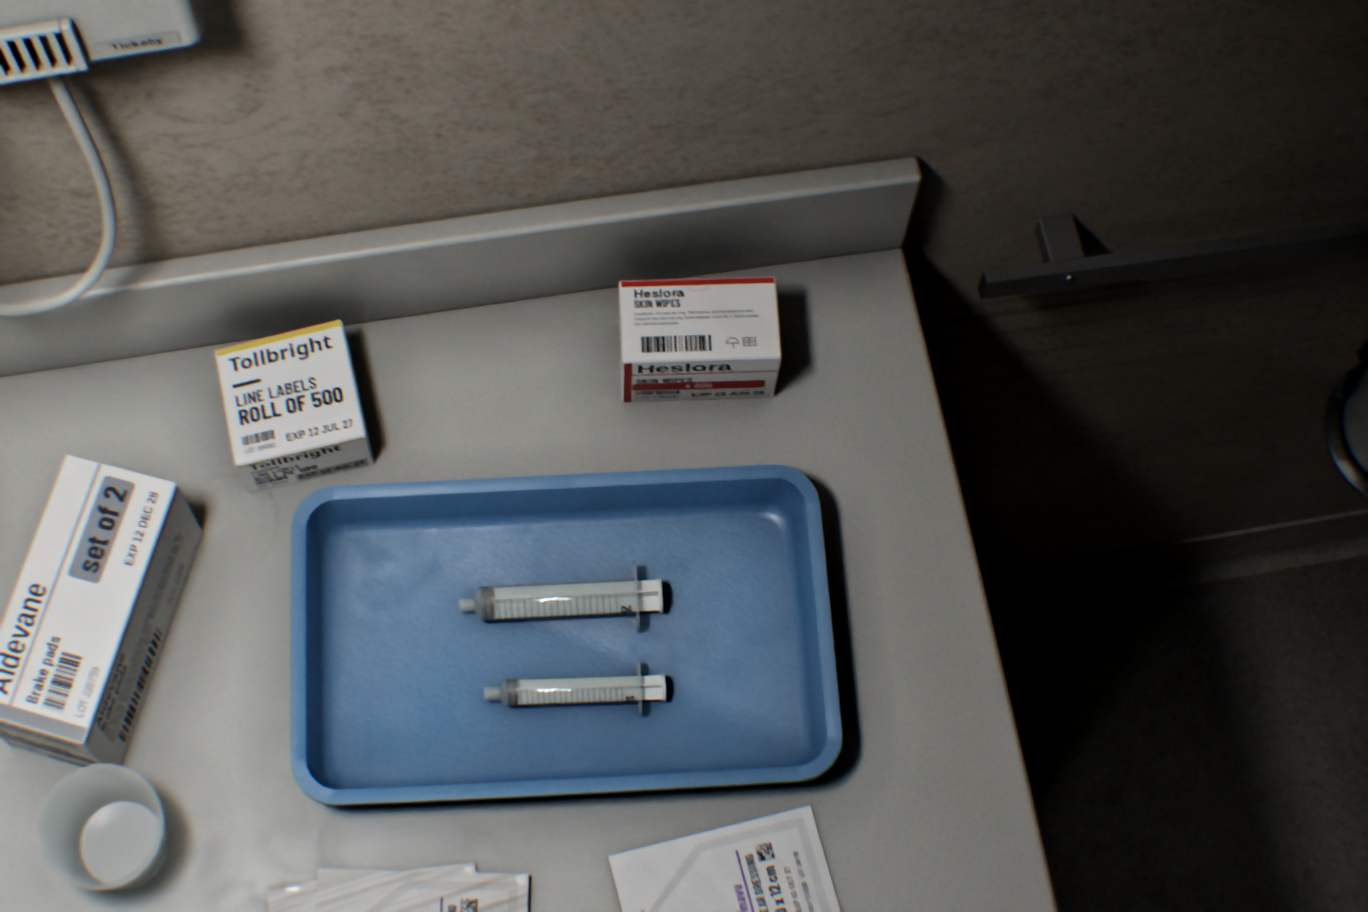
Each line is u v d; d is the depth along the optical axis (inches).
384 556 45.70
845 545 46.28
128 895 42.59
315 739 43.37
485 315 48.36
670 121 43.34
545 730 44.20
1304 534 82.31
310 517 44.81
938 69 43.13
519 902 42.58
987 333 57.12
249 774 43.76
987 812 43.88
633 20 39.46
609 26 39.52
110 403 47.19
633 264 47.70
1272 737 81.11
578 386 47.68
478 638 45.00
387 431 47.10
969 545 46.37
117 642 41.61
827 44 41.48
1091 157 48.10
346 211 44.52
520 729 44.20
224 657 44.80
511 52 39.78
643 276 48.38
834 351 48.23
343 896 42.50
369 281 46.18
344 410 45.35
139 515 42.73
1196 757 80.72
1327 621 83.18
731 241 47.45
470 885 42.68
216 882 42.78
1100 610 83.14
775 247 48.13
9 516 45.98
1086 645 82.52
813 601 44.35
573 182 45.11
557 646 44.98
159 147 40.64
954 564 46.17
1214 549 81.90
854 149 45.86
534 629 45.12
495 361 47.88
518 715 44.32
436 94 40.73
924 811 43.86
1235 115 47.23
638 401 47.52
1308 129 48.49
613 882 43.06
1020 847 43.58
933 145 46.29
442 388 47.57
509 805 43.67
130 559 42.33
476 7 38.11
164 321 46.18
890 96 43.89
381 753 43.89
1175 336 59.73
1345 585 83.85
